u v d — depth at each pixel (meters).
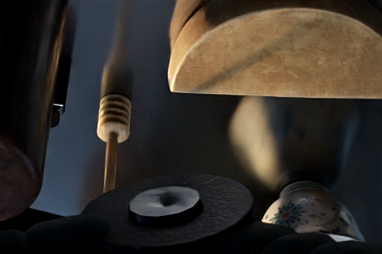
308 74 0.493
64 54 0.524
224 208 0.058
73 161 0.604
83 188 0.629
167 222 0.057
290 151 0.593
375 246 0.053
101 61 0.528
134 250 0.054
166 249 0.054
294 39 0.473
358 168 0.608
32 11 0.286
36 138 0.264
